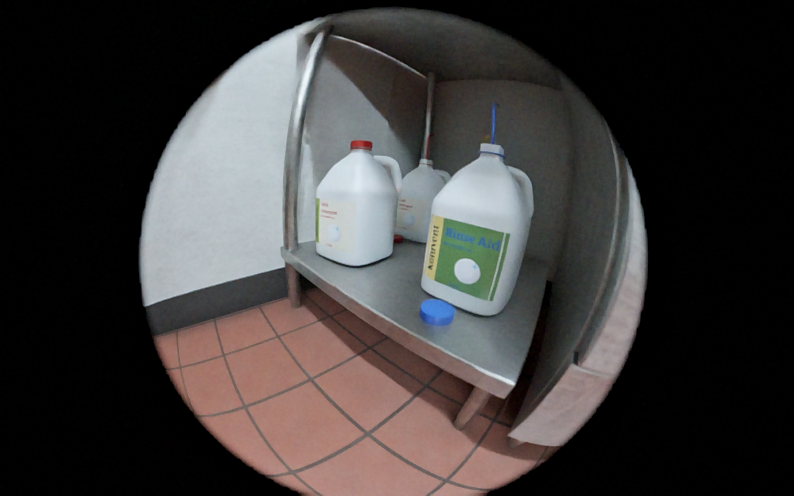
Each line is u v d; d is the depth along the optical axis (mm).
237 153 369
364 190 383
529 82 461
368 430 256
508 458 173
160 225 242
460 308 317
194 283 364
